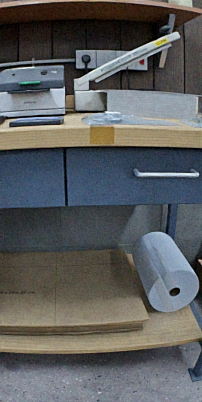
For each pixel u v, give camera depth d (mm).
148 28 1099
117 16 1012
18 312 951
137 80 1197
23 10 875
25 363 1039
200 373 928
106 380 968
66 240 1482
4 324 891
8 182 608
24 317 929
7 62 1132
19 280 1127
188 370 981
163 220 1467
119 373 998
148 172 615
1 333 930
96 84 1197
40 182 612
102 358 1075
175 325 978
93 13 973
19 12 894
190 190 636
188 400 844
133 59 890
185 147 569
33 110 798
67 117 763
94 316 941
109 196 632
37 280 1131
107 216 1443
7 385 925
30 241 1474
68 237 1476
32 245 1486
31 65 1146
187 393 875
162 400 860
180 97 761
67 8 895
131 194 633
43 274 1170
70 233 1468
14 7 823
